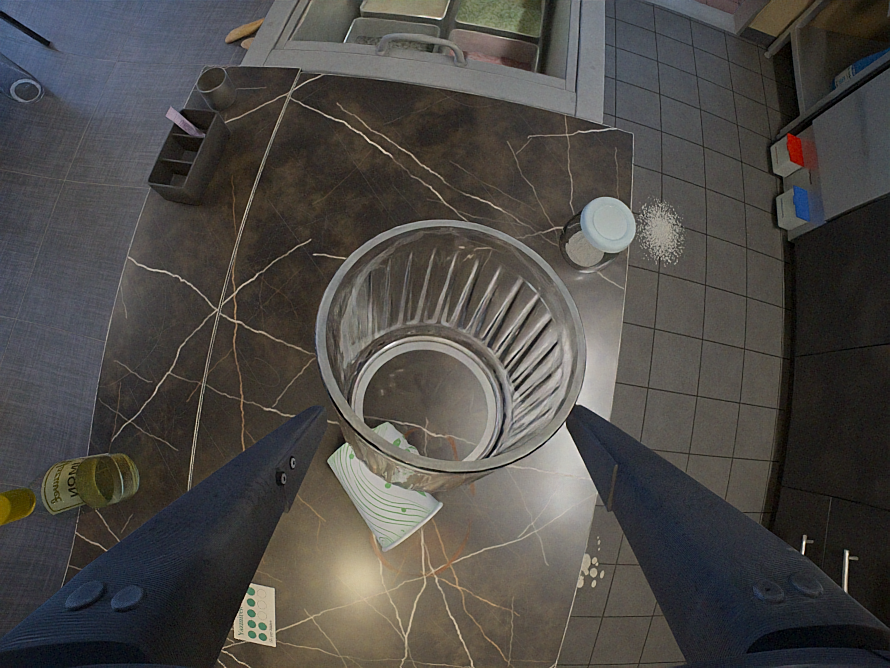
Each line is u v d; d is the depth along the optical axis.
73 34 1.520
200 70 1.535
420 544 0.486
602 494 0.107
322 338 0.124
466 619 0.475
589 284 0.546
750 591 0.052
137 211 1.428
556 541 0.498
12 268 1.351
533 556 0.493
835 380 1.212
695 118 1.673
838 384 1.196
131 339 0.490
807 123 1.481
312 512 0.481
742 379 1.516
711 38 1.775
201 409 0.487
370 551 0.480
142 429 0.476
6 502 0.296
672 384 1.489
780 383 1.527
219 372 0.496
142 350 0.490
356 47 0.601
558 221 0.555
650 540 0.079
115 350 0.486
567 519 0.502
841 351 1.205
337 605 0.466
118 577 0.052
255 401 0.495
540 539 0.497
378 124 0.557
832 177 1.321
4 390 1.284
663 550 0.073
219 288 0.510
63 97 1.473
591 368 0.531
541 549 0.495
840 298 1.239
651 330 1.510
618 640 1.338
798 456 1.315
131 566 0.055
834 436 1.170
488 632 0.474
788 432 1.470
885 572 0.937
